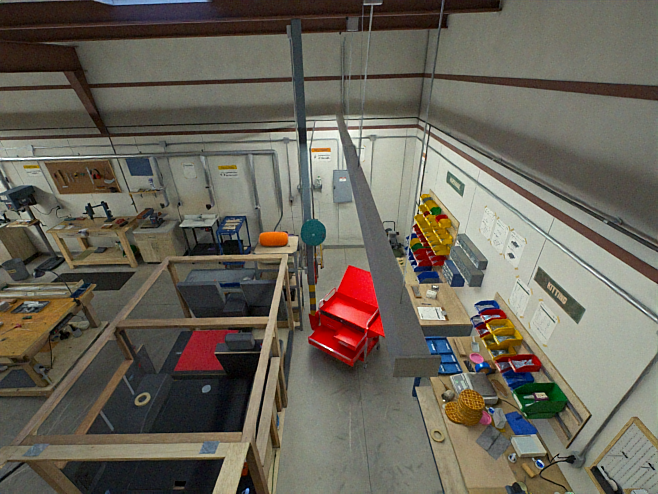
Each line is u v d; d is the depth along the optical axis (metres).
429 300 3.819
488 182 3.083
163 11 2.842
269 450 2.497
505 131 2.778
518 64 2.569
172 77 5.037
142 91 5.143
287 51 4.852
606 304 1.798
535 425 2.454
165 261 3.539
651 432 1.561
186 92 5.150
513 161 2.670
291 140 5.508
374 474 2.981
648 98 1.536
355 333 3.805
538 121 2.344
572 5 1.998
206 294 3.770
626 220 1.671
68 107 5.269
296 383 3.866
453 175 3.925
